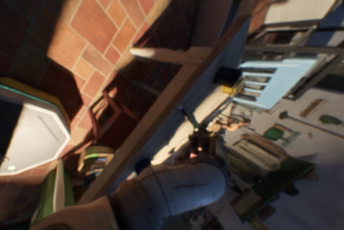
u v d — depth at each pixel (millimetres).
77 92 785
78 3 551
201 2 897
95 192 515
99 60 747
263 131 2095
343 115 1625
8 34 489
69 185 1019
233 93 413
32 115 515
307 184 1622
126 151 475
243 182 2038
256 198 1879
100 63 761
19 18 481
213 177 108
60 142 676
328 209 1465
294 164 1739
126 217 86
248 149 2058
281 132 1949
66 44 612
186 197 107
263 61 452
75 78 729
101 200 96
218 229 1909
